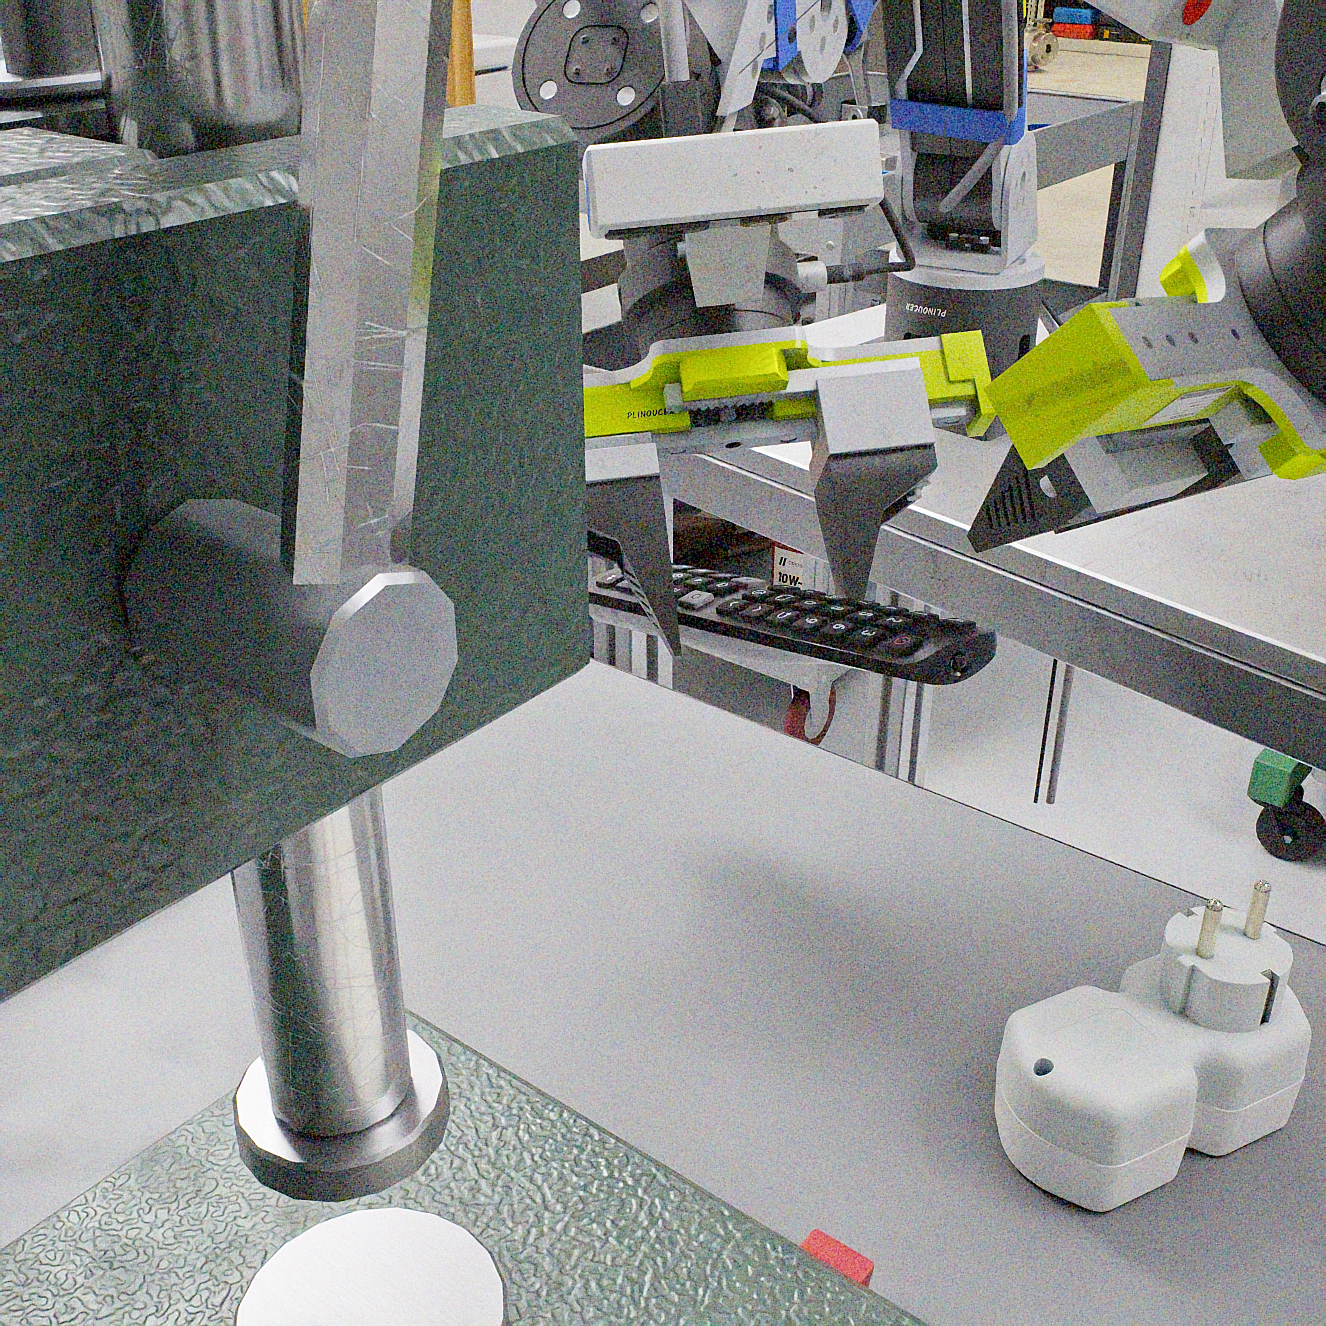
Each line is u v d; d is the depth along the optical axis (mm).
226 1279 361
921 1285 414
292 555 164
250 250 178
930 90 835
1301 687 673
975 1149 456
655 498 520
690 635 535
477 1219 377
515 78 499
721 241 496
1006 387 337
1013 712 2460
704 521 2525
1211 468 424
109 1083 480
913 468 527
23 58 226
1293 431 359
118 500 174
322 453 159
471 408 215
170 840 196
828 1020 506
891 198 1961
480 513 224
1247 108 367
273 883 261
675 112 469
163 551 175
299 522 162
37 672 173
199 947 538
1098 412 322
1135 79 8724
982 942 542
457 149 201
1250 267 363
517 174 209
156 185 174
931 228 951
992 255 919
